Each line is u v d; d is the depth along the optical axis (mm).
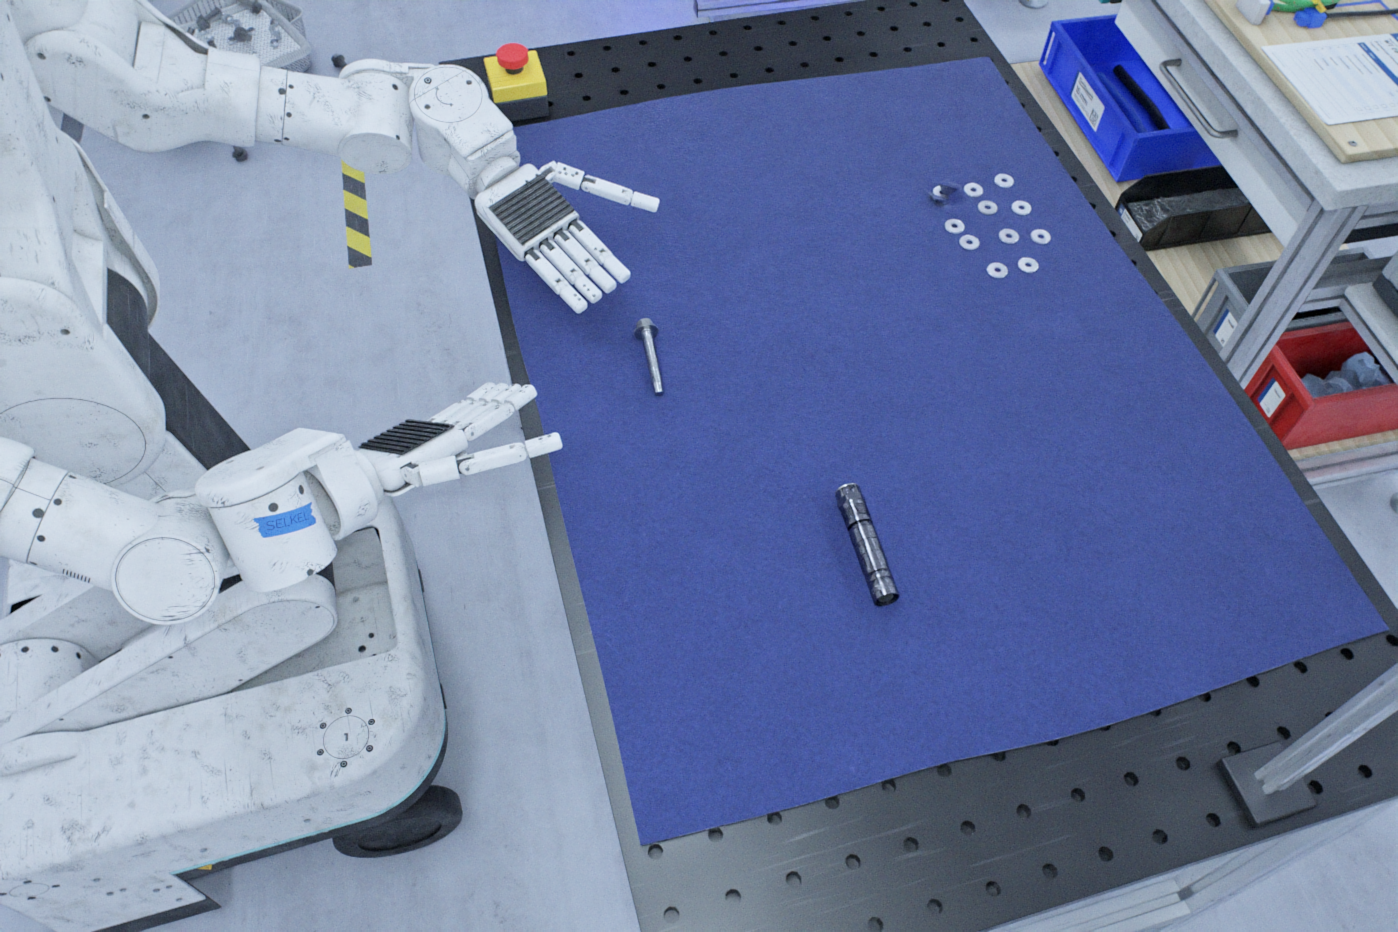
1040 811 904
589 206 1305
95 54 973
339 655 1578
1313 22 1331
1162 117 2267
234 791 1300
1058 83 2334
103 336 878
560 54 1483
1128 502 1080
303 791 1312
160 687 1319
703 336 1191
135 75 1007
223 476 831
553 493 1073
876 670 970
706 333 1194
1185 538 1057
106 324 886
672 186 1329
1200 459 1113
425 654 1463
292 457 840
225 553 862
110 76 992
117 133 1049
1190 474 1101
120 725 1343
